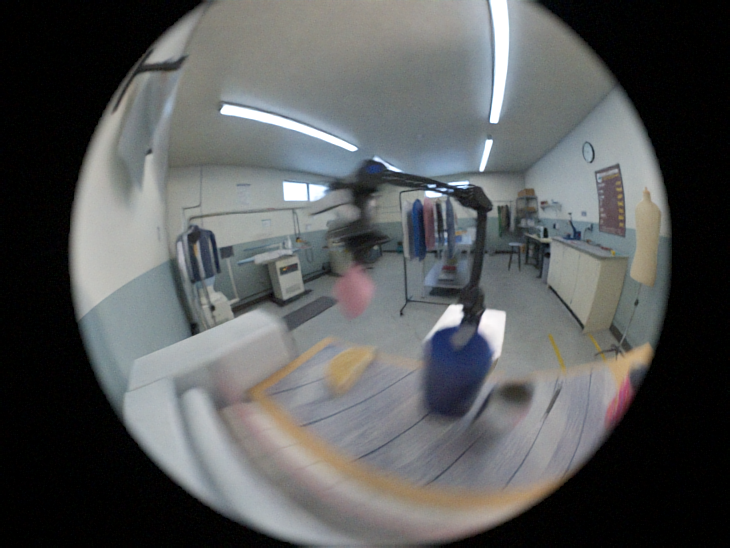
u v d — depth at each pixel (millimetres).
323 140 2374
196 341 222
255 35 306
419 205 2022
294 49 587
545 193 2583
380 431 179
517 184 3983
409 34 538
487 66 688
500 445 91
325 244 4547
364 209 377
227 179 2263
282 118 1474
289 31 392
